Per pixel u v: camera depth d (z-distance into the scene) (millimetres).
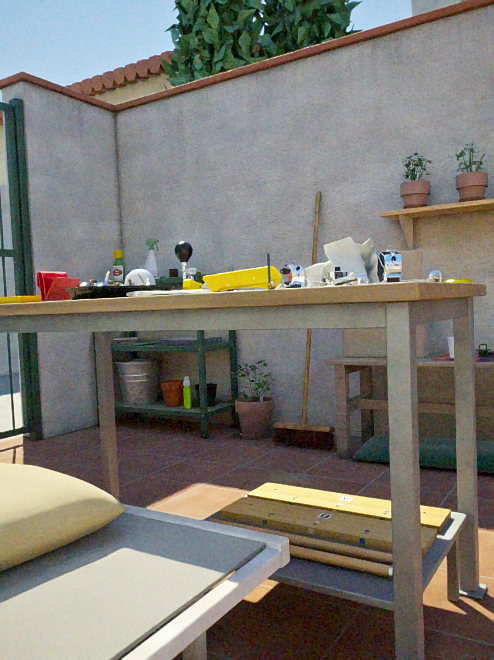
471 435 1380
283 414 3269
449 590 1380
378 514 1363
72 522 970
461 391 1386
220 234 3416
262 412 3069
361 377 2901
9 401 4768
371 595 1030
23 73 3169
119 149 3792
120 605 805
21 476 1033
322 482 2315
